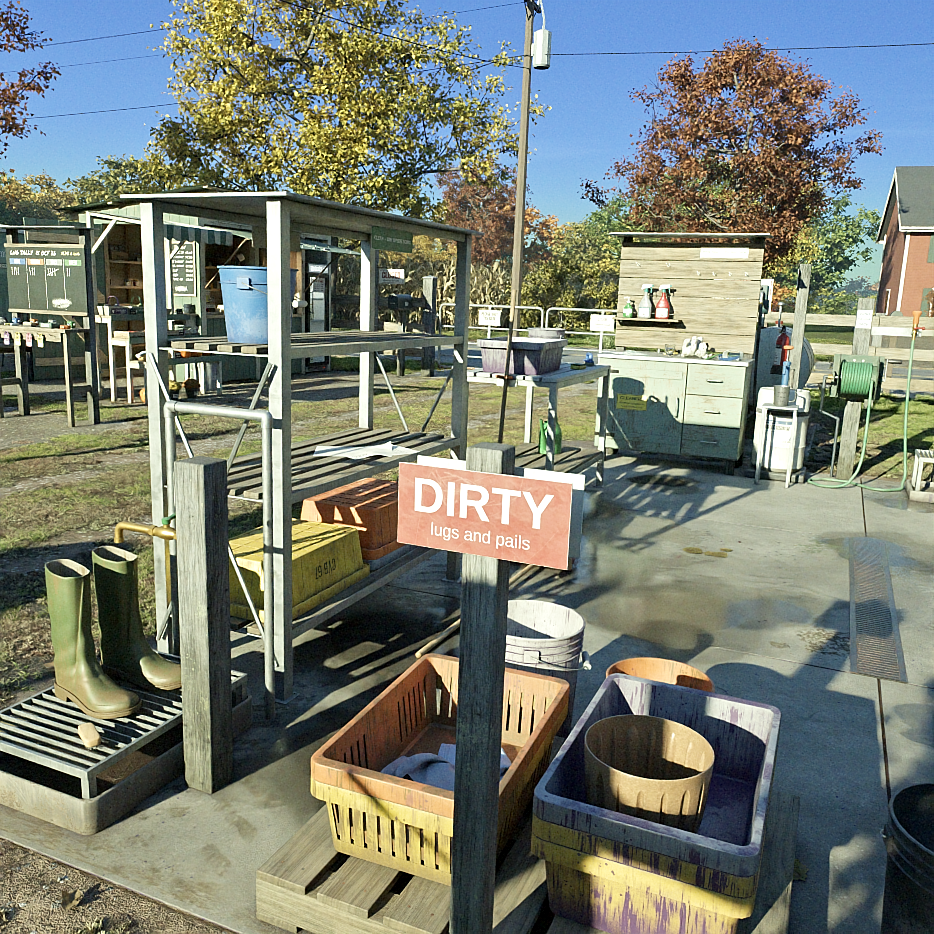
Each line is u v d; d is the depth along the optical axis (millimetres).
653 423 6571
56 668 2299
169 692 2367
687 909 1495
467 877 1405
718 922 1478
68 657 2257
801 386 8069
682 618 3482
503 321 30222
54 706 2273
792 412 6214
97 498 5091
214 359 9921
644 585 3879
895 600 3797
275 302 2428
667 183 37925
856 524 5110
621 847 1492
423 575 3909
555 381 4678
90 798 1988
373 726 1954
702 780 1585
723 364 6272
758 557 4371
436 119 32399
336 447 3379
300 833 1845
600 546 4459
